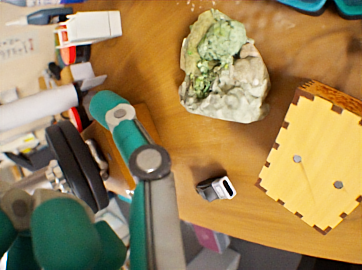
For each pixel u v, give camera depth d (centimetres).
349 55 7.0
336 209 6.8
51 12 26.5
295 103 7.2
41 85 67.6
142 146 7.8
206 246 160.7
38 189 5.5
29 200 5.7
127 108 9.5
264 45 10.4
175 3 13.7
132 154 7.6
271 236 15.8
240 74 9.3
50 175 19.2
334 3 5.9
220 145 16.6
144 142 8.1
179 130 20.0
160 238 5.5
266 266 137.9
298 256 108.5
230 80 9.7
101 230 7.1
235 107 9.5
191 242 226.3
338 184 6.6
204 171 19.6
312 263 45.3
